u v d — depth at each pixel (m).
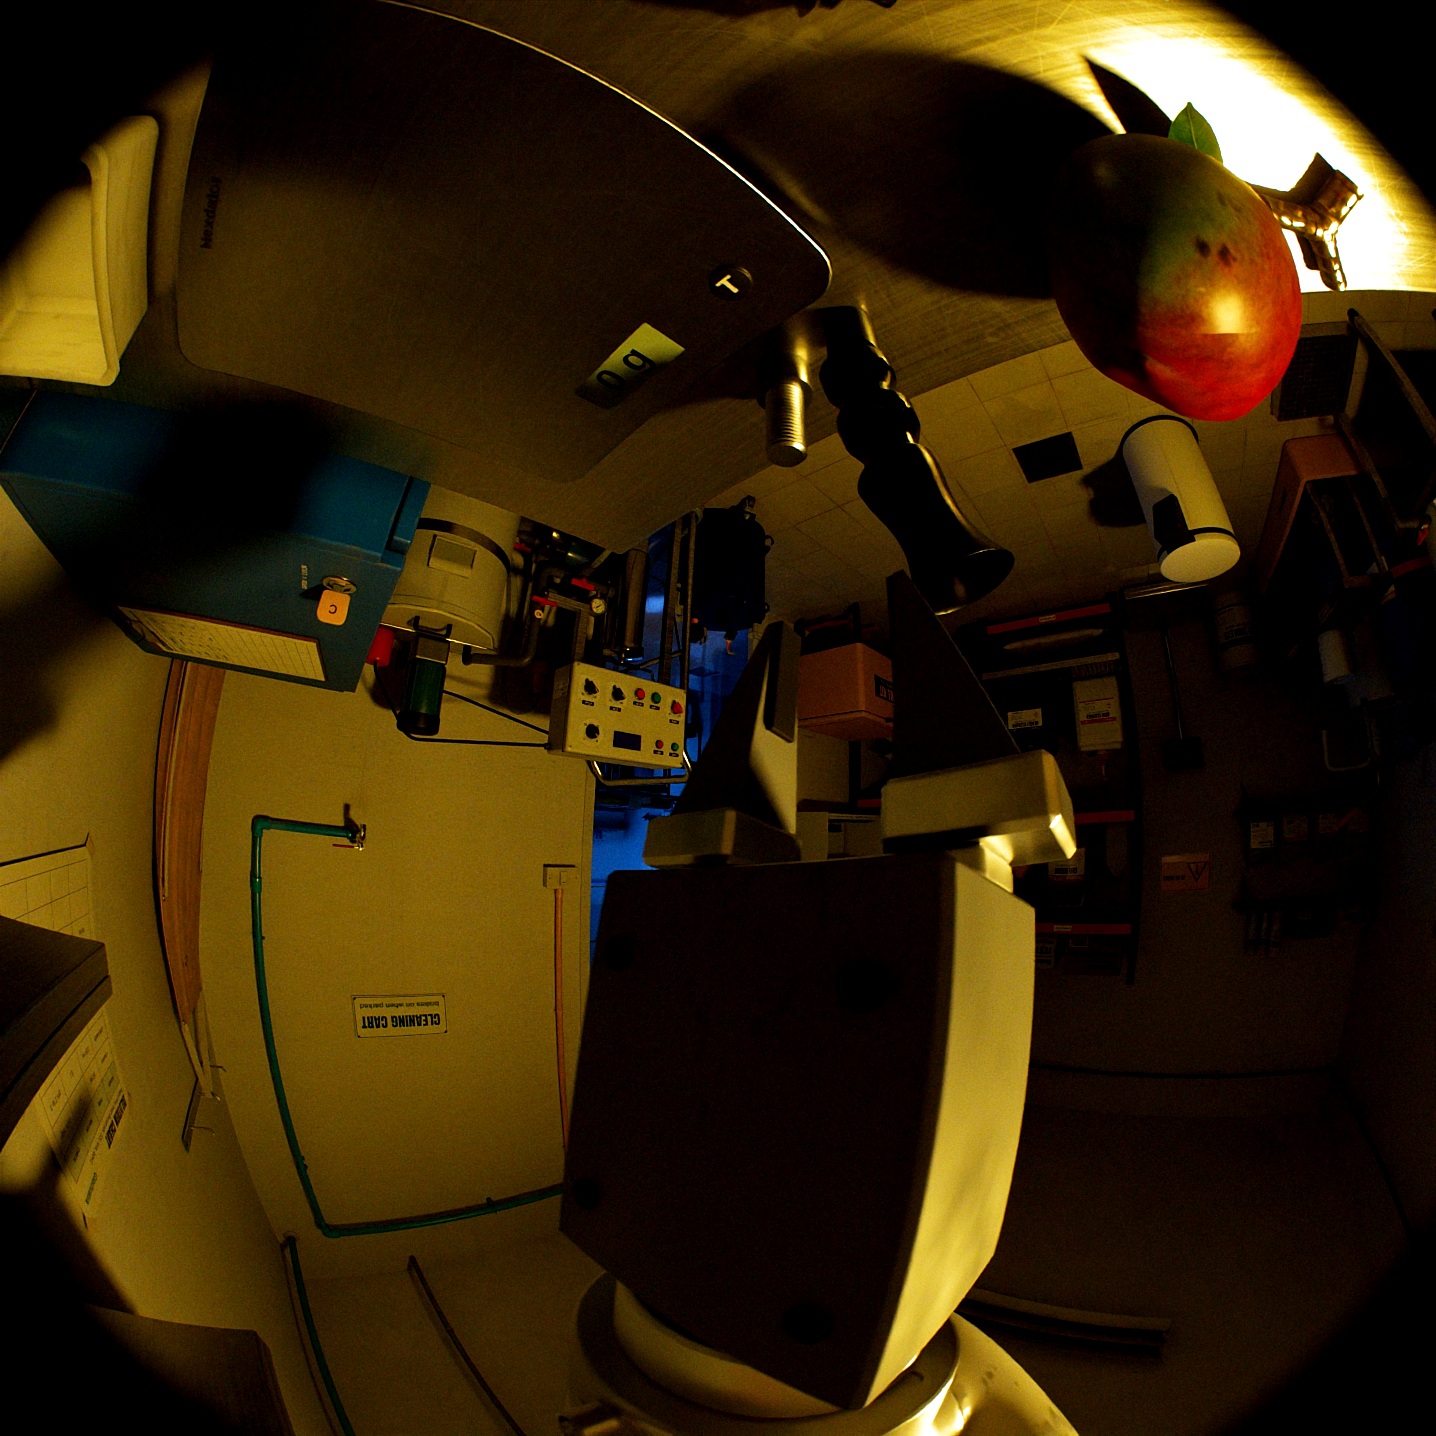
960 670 0.083
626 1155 0.062
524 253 0.126
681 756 1.300
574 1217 0.061
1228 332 0.057
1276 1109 1.038
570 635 1.727
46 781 0.174
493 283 0.137
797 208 0.127
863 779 3.075
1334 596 0.700
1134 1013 1.893
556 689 1.146
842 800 2.876
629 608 1.333
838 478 1.477
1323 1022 1.019
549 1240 1.198
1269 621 1.483
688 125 0.088
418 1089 1.099
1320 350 0.357
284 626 0.401
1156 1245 0.720
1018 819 0.062
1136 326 0.074
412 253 0.110
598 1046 0.077
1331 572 0.912
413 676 1.035
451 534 0.966
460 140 0.067
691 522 1.446
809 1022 0.055
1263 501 1.007
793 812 0.119
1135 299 0.066
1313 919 1.160
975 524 1.634
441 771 1.353
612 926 0.088
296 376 0.152
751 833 0.105
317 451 0.252
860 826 2.775
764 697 0.120
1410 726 0.528
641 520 0.376
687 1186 0.053
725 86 0.071
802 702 2.507
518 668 1.572
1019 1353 0.509
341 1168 0.823
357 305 0.126
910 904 0.053
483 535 1.031
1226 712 1.823
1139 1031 1.839
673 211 0.115
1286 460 0.751
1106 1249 0.834
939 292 0.160
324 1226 0.654
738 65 0.061
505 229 0.112
